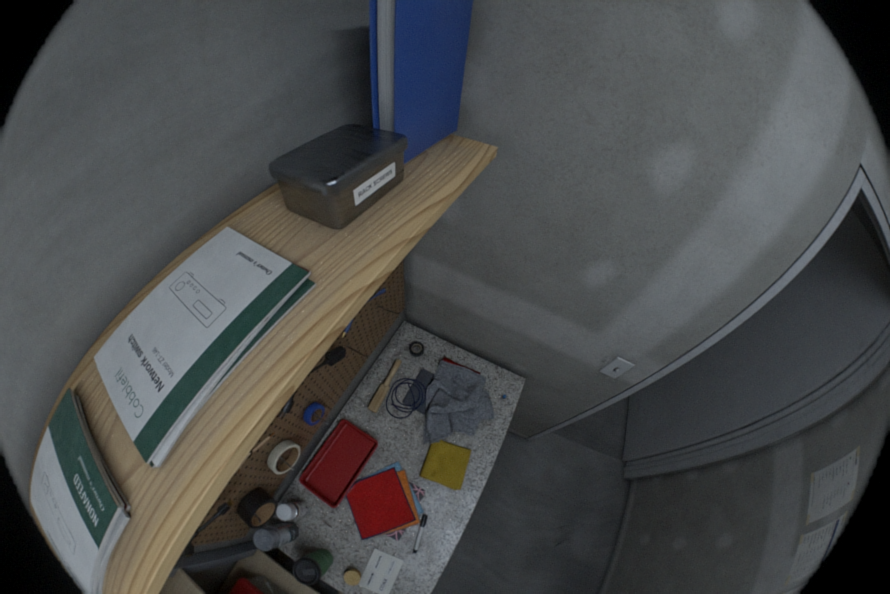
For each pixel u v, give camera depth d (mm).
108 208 152
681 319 556
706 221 389
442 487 798
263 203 315
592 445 1689
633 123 358
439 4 257
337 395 802
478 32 363
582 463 1609
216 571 426
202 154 230
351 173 252
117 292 187
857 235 302
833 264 461
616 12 249
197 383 159
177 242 244
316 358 211
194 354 172
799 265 298
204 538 358
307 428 690
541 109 419
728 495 715
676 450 1196
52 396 106
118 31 72
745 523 521
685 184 373
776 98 180
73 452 83
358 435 879
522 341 936
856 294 310
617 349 739
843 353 342
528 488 1507
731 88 226
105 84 94
